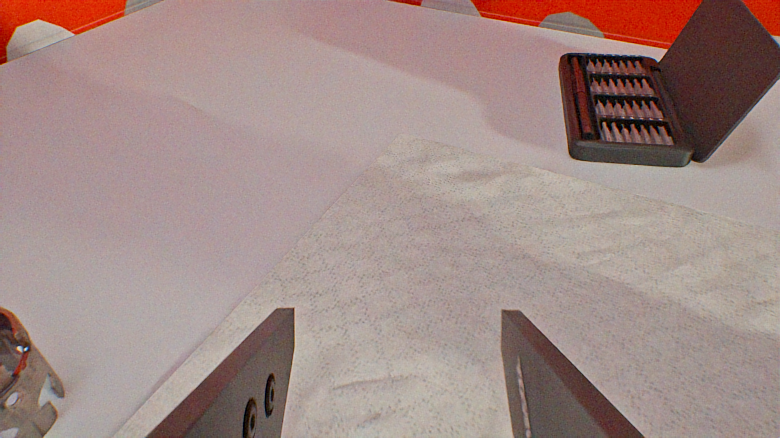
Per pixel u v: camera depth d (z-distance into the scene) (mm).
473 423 235
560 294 288
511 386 125
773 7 455
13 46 529
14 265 317
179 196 362
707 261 304
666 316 276
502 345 136
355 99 456
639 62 471
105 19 597
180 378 256
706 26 419
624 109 409
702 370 252
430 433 232
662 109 403
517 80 474
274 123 430
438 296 290
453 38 545
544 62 499
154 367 262
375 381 252
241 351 101
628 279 295
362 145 403
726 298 284
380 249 318
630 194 350
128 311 289
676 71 440
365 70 497
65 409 247
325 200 355
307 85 477
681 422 233
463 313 280
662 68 465
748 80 346
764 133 400
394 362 259
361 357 262
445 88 467
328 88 472
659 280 294
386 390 248
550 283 294
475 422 235
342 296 291
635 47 517
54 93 477
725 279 293
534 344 107
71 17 566
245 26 583
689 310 278
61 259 320
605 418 73
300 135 416
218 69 506
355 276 302
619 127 398
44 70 512
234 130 424
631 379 249
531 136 406
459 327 274
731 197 346
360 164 385
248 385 96
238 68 506
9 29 522
